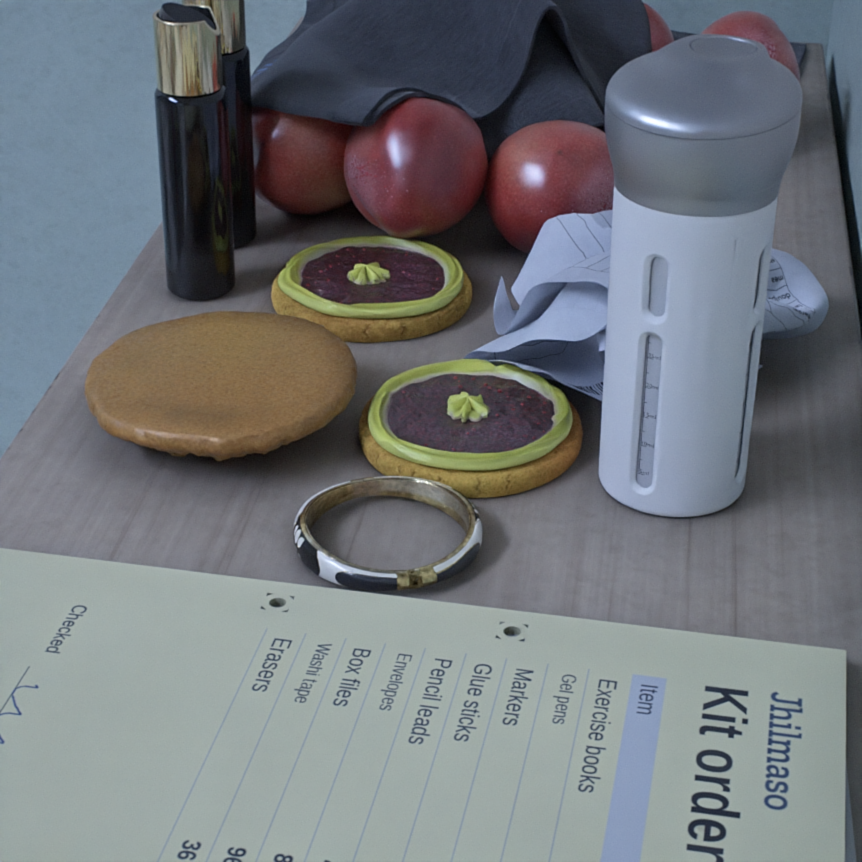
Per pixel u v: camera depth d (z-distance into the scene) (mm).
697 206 626
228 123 865
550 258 829
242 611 623
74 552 667
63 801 539
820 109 1077
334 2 1179
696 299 643
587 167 855
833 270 883
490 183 870
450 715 575
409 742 564
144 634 611
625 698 583
